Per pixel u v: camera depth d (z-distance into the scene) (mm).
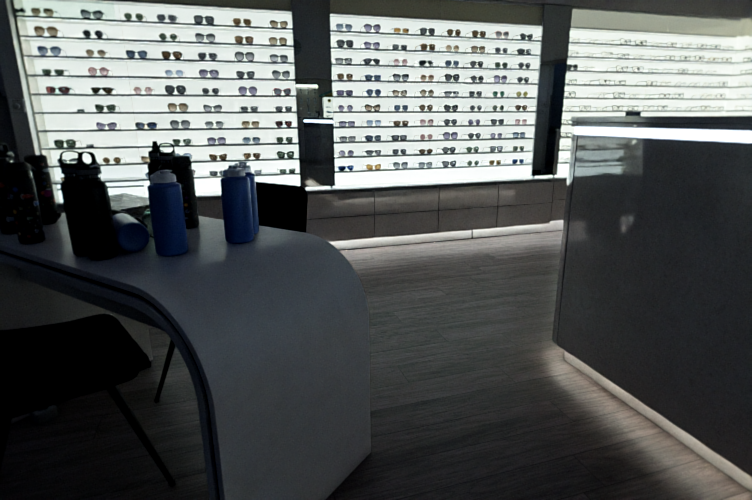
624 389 1845
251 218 1454
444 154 4243
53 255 1332
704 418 1531
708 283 1478
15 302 1773
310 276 1362
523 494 1463
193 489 1491
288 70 3821
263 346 1150
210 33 3452
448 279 3397
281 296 1250
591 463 1592
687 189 1519
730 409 1446
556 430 1760
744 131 1351
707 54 5045
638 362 1768
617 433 1741
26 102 3168
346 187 4030
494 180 4402
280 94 3700
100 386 1284
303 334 1262
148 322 1361
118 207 1808
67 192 1268
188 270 1197
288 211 1984
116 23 3313
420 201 4204
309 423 1324
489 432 1751
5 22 3021
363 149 4170
